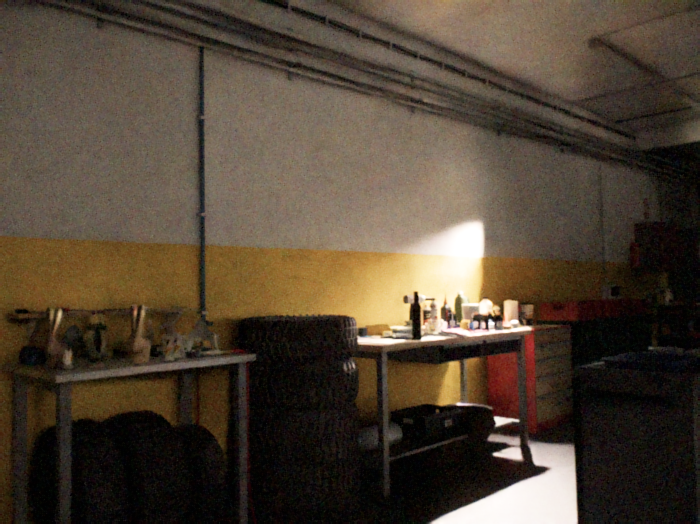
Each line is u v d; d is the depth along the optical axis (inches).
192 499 112.82
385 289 184.10
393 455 153.16
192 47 142.20
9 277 113.32
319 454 129.93
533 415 203.32
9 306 113.10
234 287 147.14
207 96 144.38
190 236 139.59
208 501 112.17
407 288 191.12
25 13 117.34
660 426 85.57
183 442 116.01
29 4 117.91
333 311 169.05
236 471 118.55
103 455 100.70
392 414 173.13
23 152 115.96
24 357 106.30
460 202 212.69
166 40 137.68
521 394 188.61
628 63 218.09
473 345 172.45
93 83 125.80
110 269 126.47
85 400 121.79
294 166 161.78
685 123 305.69
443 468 166.26
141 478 103.03
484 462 171.26
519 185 240.50
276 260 156.24
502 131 233.67
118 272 127.61
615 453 89.75
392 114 189.97
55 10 121.22
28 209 116.11
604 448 90.87
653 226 311.70
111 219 127.10
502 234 230.36
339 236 171.93
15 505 108.68
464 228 213.62
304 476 128.73
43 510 108.16
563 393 214.12
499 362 212.56
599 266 287.10
